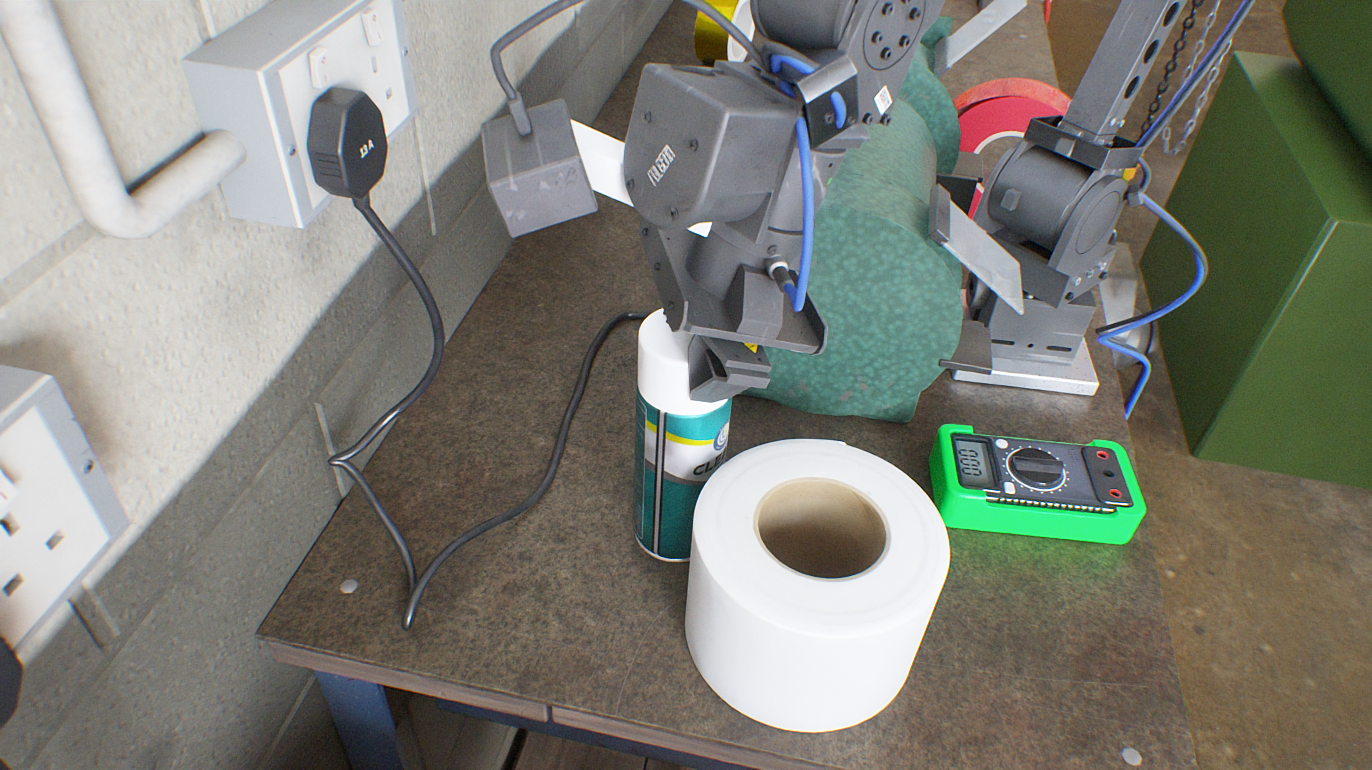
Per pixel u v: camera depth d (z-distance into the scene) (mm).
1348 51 1852
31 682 426
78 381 422
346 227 630
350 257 642
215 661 570
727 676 570
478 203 851
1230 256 2068
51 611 372
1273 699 1639
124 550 472
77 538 380
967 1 1584
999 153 1172
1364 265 1717
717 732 573
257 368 558
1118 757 576
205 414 517
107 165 386
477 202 848
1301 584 1834
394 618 621
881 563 544
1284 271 1811
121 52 412
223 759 599
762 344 508
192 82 454
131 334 450
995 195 753
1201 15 4274
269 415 579
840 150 484
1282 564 1869
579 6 1037
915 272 604
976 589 665
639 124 449
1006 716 592
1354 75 1813
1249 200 2025
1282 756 1559
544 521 690
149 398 470
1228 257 2078
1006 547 696
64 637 442
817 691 544
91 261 417
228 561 564
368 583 641
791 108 439
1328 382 1890
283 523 619
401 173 694
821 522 616
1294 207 1819
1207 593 1805
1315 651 1719
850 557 620
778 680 543
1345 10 1894
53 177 388
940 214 591
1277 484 2037
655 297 905
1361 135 1809
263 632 608
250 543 584
